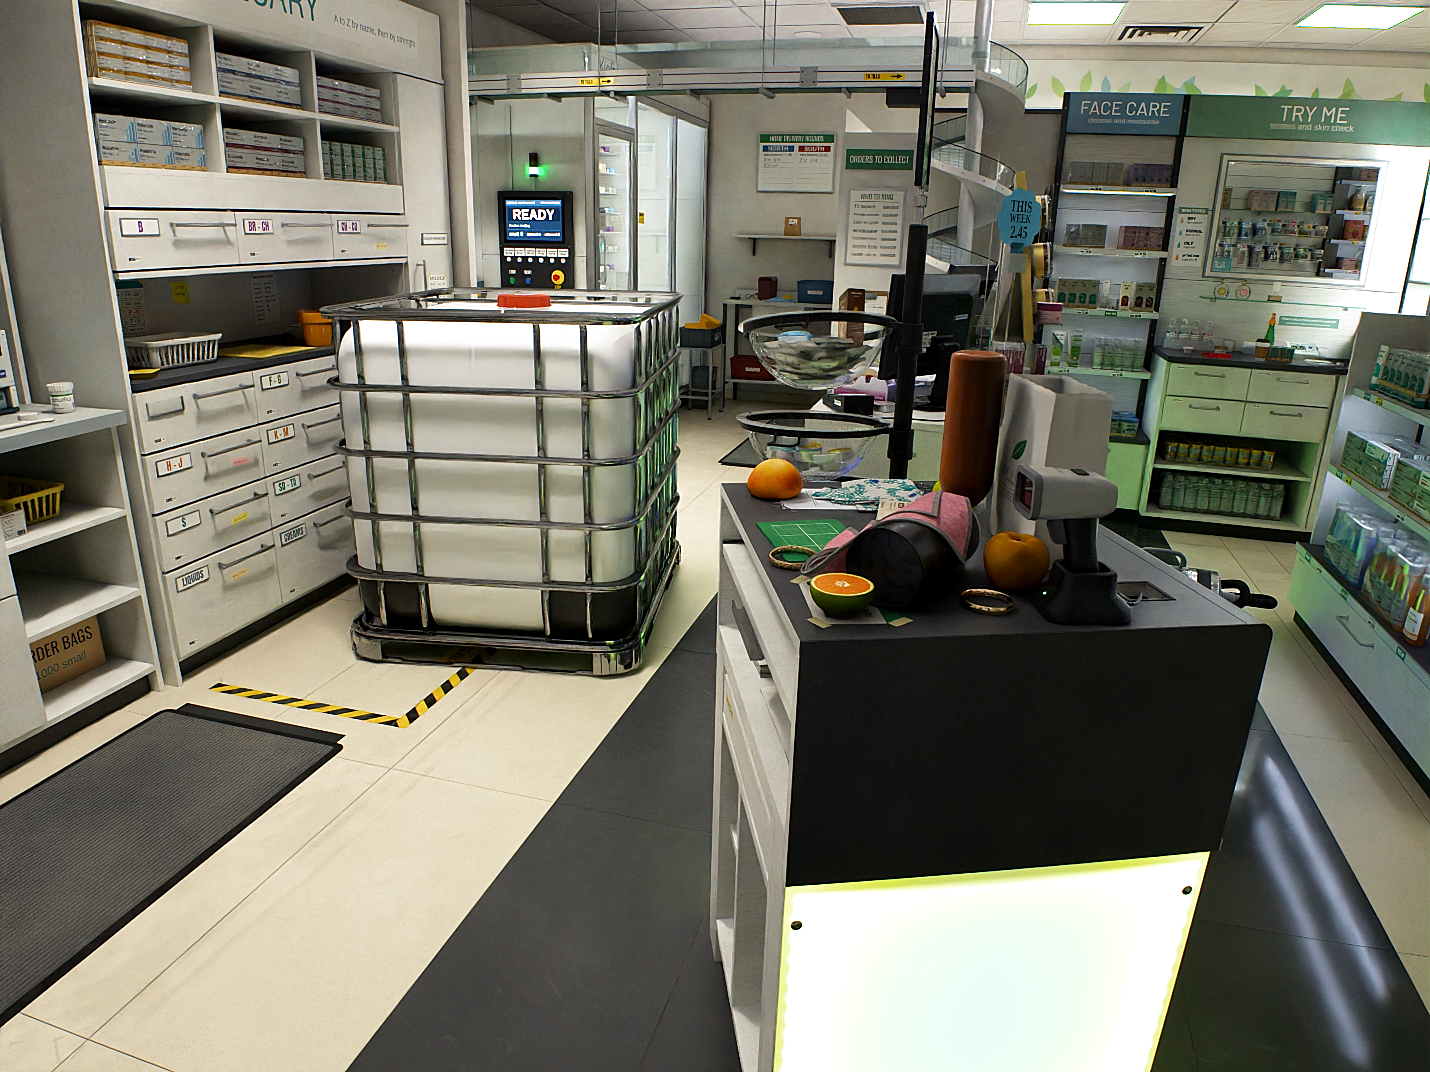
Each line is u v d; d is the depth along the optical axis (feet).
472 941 6.324
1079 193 15.888
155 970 5.917
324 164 11.060
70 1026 5.431
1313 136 14.469
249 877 6.852
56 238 8.324
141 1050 5.306
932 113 5.990
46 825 7.282
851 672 3.442
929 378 9.415
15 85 7.943
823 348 6.128
